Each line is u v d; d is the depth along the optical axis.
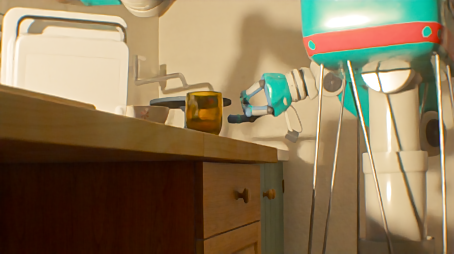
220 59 2.800
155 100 1.630
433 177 2.537
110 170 1.325
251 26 2.771
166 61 2.866
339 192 2.637
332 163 2.650
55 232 1.353
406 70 1.100
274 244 2.453
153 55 2.812
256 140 2.740
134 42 2.604
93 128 0.705
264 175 2.294
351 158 2.631
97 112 0.716
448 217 2.511
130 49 2.562
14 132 0.550
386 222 1.010
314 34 1.038
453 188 2.512
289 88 1.312
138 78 2.639
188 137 1.036
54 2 1.964
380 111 1.144
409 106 1.131
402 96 1.129
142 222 1.301
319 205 2.656
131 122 0.811
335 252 2.628
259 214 1.787
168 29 2.871
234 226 1.508
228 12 2.801
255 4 2.771
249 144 1.469
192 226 1.272
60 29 0.970
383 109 1.139
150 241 1.294
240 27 2.784
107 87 0.969
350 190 2.625
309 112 2.687
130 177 1.312
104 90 0.967
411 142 1.129
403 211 1.108
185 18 2.853
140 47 2.667
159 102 1.621
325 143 2.662
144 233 1.298
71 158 1.102
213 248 1.330
